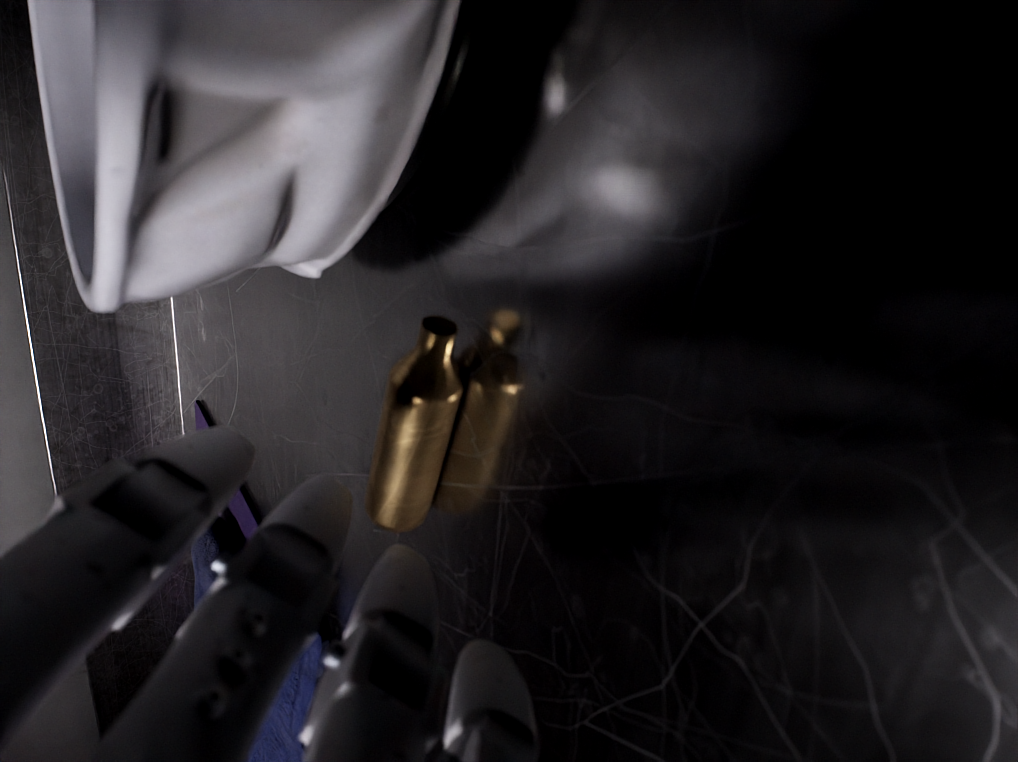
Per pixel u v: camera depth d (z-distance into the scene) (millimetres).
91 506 76
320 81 108
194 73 94
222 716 64
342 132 120
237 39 95
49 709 537
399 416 152
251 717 67
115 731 58
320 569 97
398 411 152
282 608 82
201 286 150
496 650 114
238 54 96
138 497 82
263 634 77
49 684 59
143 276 131
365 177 134
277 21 96
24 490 475
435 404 149
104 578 69
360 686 80
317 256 164
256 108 109
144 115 93
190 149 108
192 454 98
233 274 157
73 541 69
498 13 130
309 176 127
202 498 92
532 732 96
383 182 140
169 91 96
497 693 99
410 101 124
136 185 103
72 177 224
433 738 82
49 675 58
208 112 104
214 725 63
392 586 105
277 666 75
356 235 157
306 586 90
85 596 65
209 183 118
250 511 346
